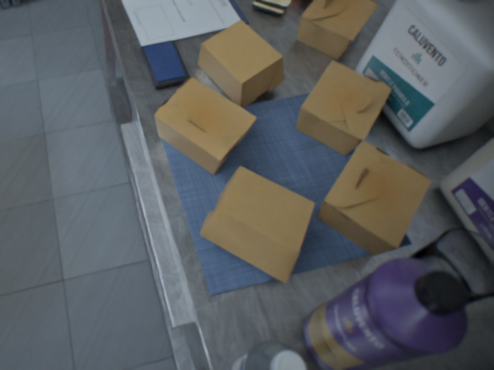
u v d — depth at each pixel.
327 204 0.603
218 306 0.587
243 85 0.734
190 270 0.615
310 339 0.543
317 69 0.836
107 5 0.948
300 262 0.618
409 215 0.591
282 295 0.595
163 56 0.839
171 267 0.667
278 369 0.409
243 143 0.735
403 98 0.708
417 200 0.603
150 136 0.748
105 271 1.495
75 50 2.112
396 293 0.385
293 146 0.731
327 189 0.685
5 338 1.375
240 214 0.576
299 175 0.699
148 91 0.806
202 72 0.833
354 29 0.807
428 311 0.365
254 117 0.688
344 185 0.616
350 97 0.709
